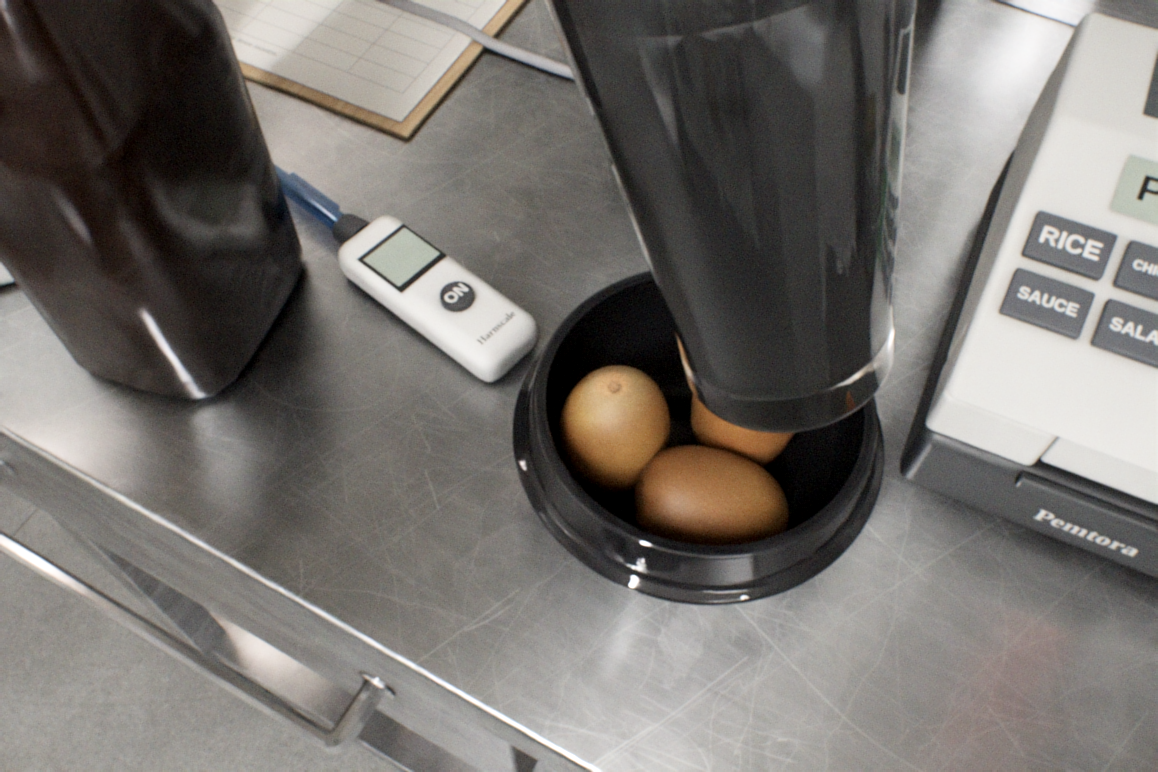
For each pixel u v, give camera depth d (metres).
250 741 1.289
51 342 0.520
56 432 0.492
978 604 0.452
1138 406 0.401
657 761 0.414
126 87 0.370
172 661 1.342
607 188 0.583
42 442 0.489
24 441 0.490
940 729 0.422
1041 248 0.413
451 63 0.630
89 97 0.358
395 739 1.064
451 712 0.483
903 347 0.526
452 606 0.448
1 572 1.405
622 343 0.484
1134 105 0.429
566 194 0.580
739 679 0.432
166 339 0.453
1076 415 0.404
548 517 0.412
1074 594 0.455
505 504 0.475
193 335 0.460
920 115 0.619
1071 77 0.439
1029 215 0.420
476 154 0.596
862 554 0.464
